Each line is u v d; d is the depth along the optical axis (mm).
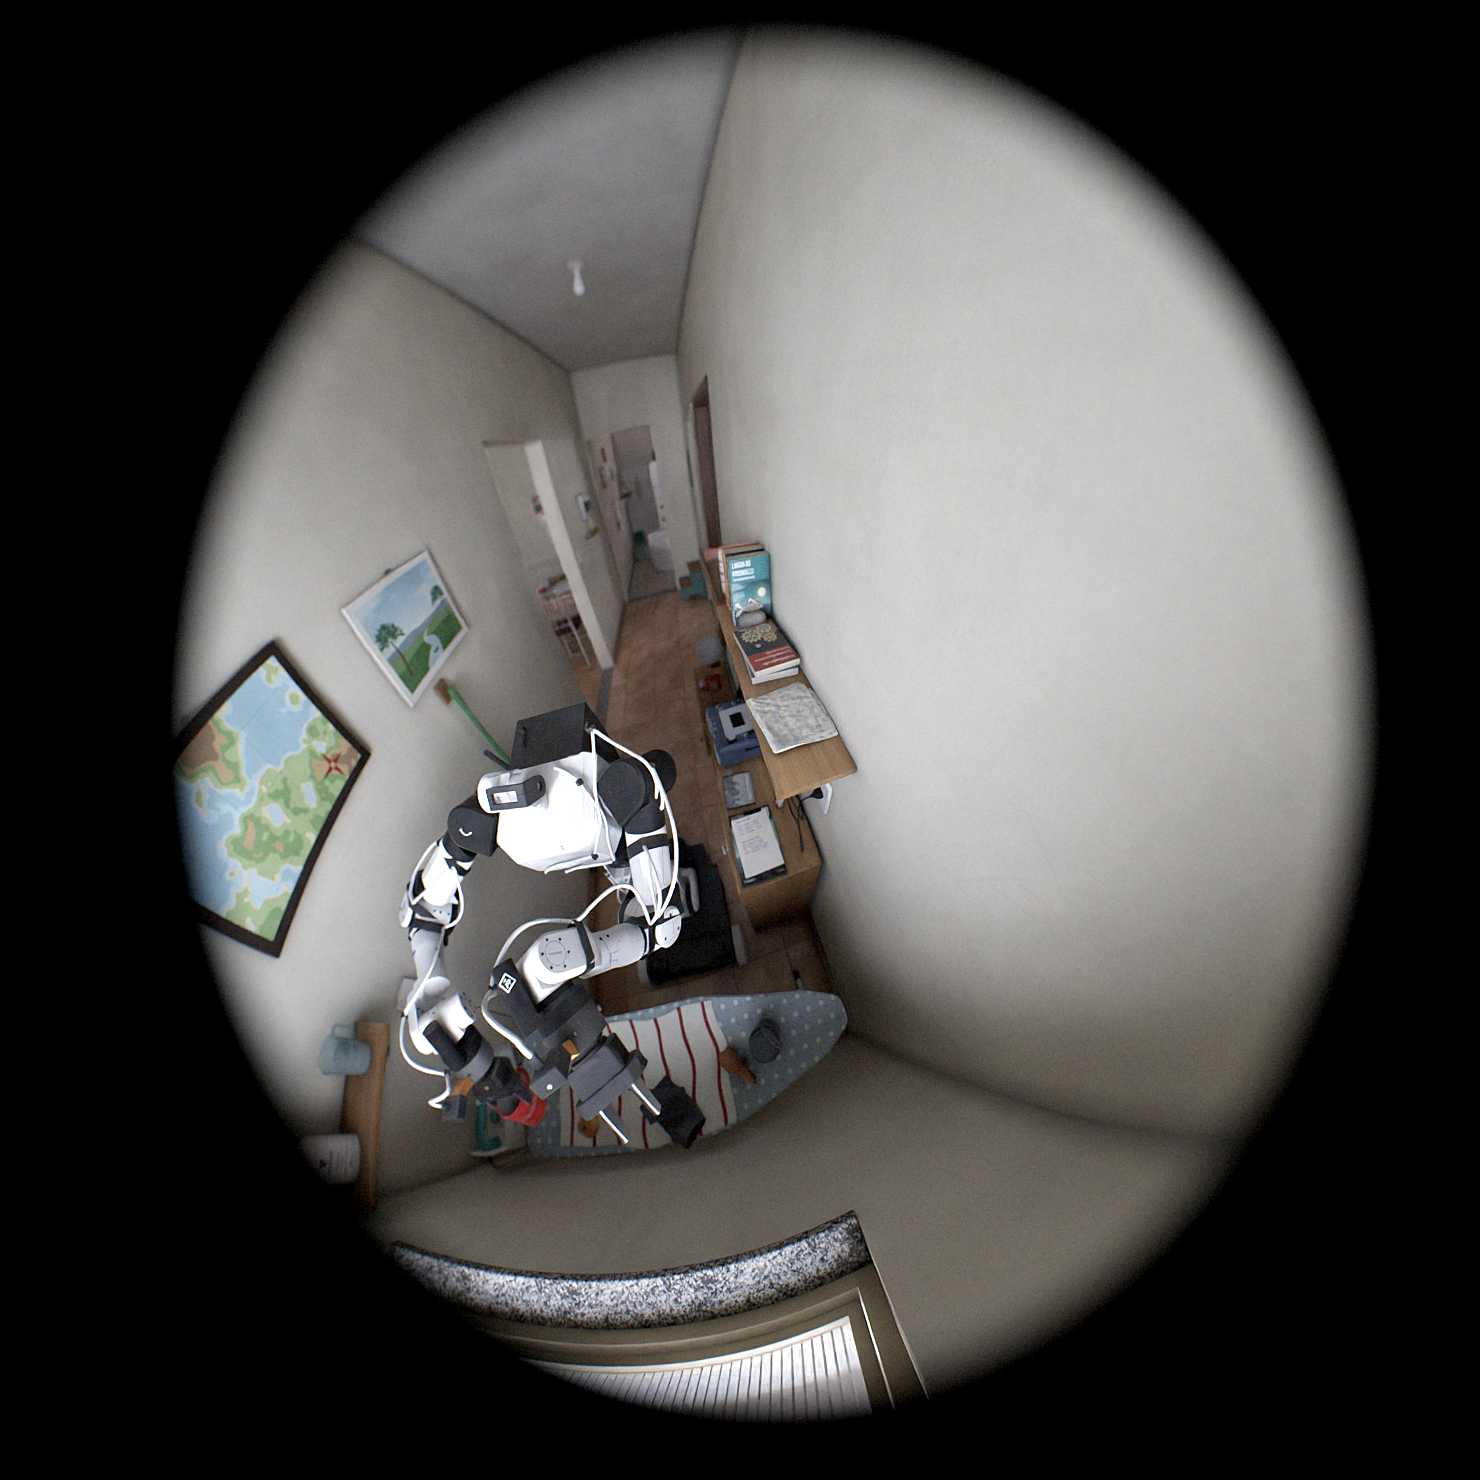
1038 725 220
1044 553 180
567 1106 465
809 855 1028
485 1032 560
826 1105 532
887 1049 721
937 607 316
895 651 417
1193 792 99
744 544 968
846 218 191
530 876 1081
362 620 439
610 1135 440
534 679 1468
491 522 1111
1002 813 275
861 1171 263
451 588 840
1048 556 177
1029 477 170
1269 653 51
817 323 336
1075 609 167
